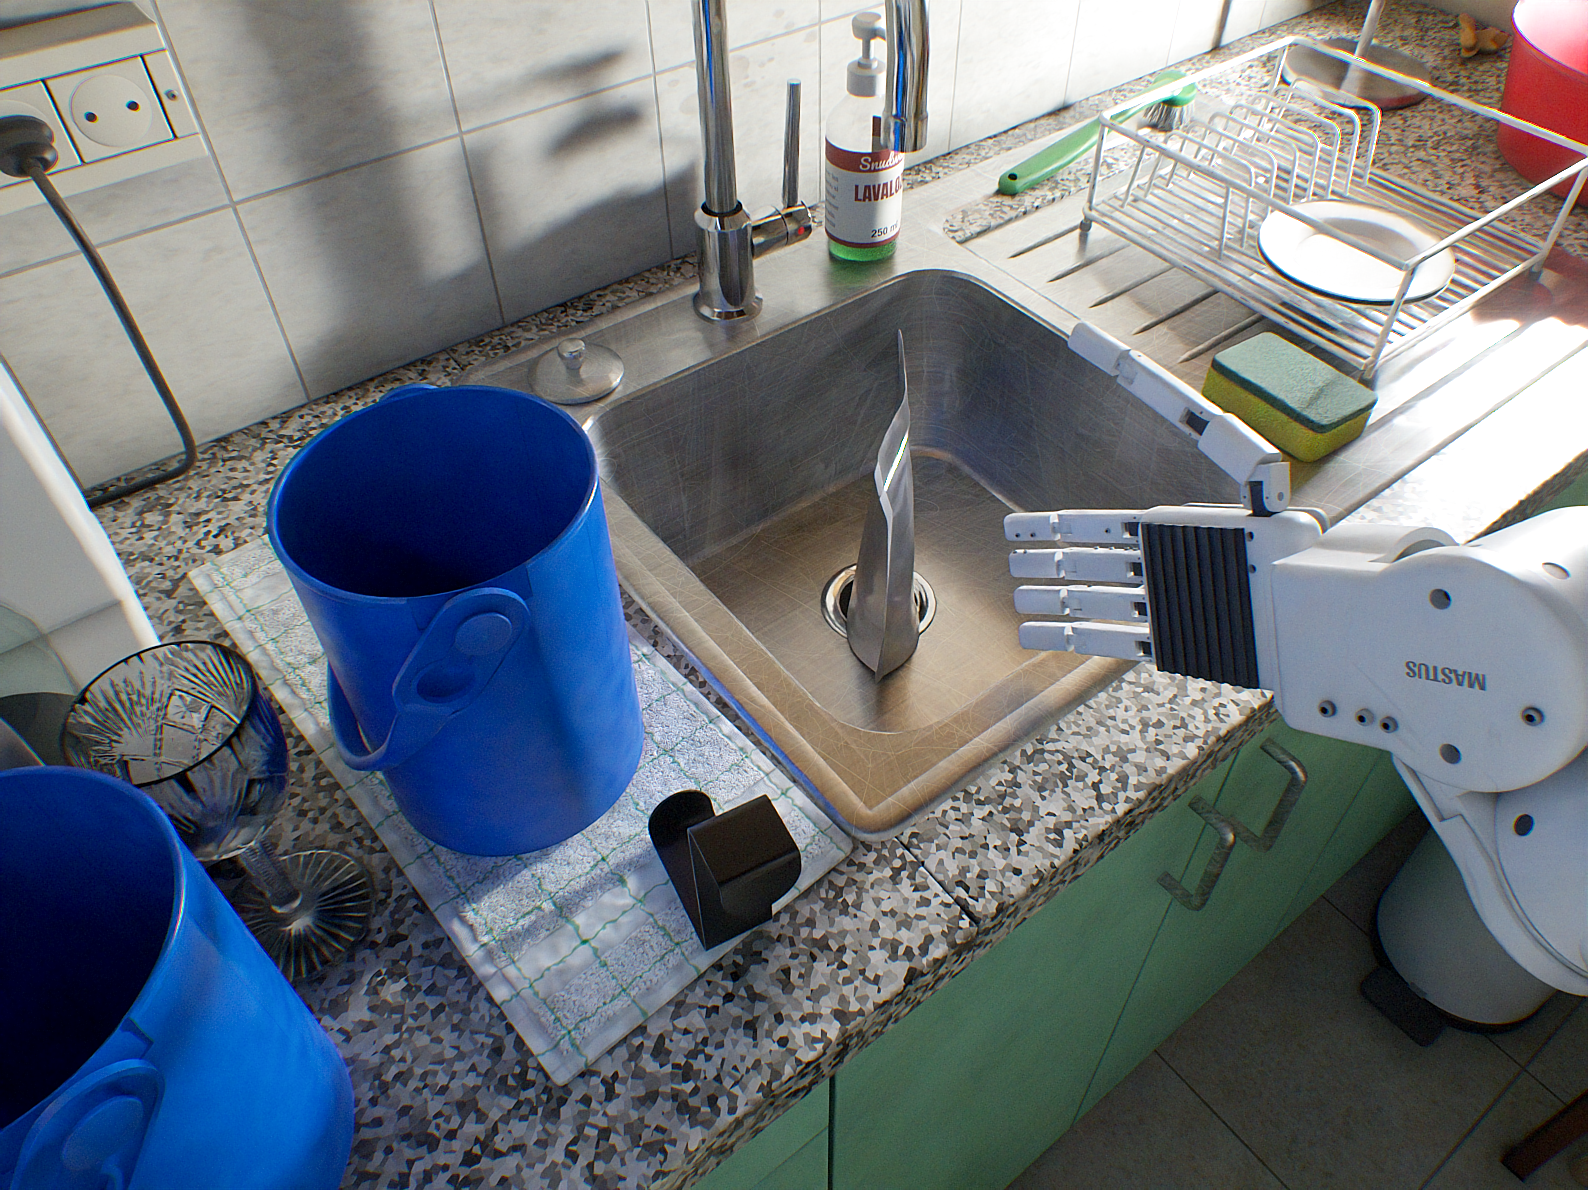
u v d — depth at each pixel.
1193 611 0.530
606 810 0.577
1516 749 0.373
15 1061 0.454
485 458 0.547
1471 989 1.356
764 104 0.907
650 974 0.522
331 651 0.474
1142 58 1.163
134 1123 0.328
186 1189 0.374
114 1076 0.319
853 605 0.859
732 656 0.652
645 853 0.564
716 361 0.848
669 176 0.890
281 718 0.625
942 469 1.022
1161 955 0.988
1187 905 0.795
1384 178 0.998
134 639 0.616
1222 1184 1.294
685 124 0.872
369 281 0.787
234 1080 0.381
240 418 0.786
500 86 0.765
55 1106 0.309
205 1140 0.373
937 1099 0.780
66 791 0.391
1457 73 1.189
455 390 0.518
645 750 0.605
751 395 0.889
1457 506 0.741
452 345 0.857
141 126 0.613
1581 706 0.356
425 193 0.776
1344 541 0.456
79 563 0.602
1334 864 1.337
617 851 0.565
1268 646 0.501
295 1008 0.441
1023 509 0.983
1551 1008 1.432
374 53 0.704
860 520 0.977
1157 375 0.531
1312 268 0.875
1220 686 0.641
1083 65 1.114
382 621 0.438
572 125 0.814
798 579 0.930
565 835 0.564
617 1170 0.470
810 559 0.945
